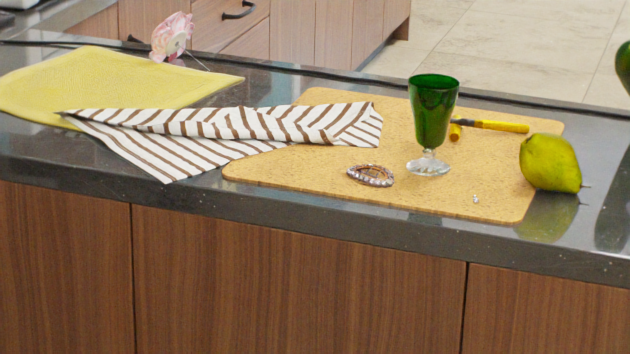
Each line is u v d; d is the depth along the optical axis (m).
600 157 1.731
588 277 1.482
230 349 1.685
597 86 4.448
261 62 2.058
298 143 1.736
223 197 1.603
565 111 1.891
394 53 4.716
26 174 1.689
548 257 1.489
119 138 1.730
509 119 1.842
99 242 1.690
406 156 1.705
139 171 1.646
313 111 1.825
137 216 1.656
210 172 1.649
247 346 1.674
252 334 1.665
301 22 3.623
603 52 4.812
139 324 1.719
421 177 1.642
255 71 2.017
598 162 1.715
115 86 1.932
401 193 1.595
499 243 1.503
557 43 4.891
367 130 1.781
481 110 1.872
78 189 1.670
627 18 5.242
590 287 1.486
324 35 3.847
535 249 1.491
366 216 1.548
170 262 1.665
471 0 5.409
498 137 1.776
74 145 1.720
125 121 1.774
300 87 1.954
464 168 1.673
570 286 1.494
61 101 1.868
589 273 1.480
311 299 1.616
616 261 1.463
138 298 1.703
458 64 4.621
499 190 1.611
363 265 1.574
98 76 1.972
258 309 1.647
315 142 1.727
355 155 1.703
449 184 1.624
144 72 1.994
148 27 2.678
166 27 1.982
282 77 1.994
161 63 2.032
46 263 1.732
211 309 1.671
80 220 1.688
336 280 1.594
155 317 1.705
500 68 4.594
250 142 1.729
